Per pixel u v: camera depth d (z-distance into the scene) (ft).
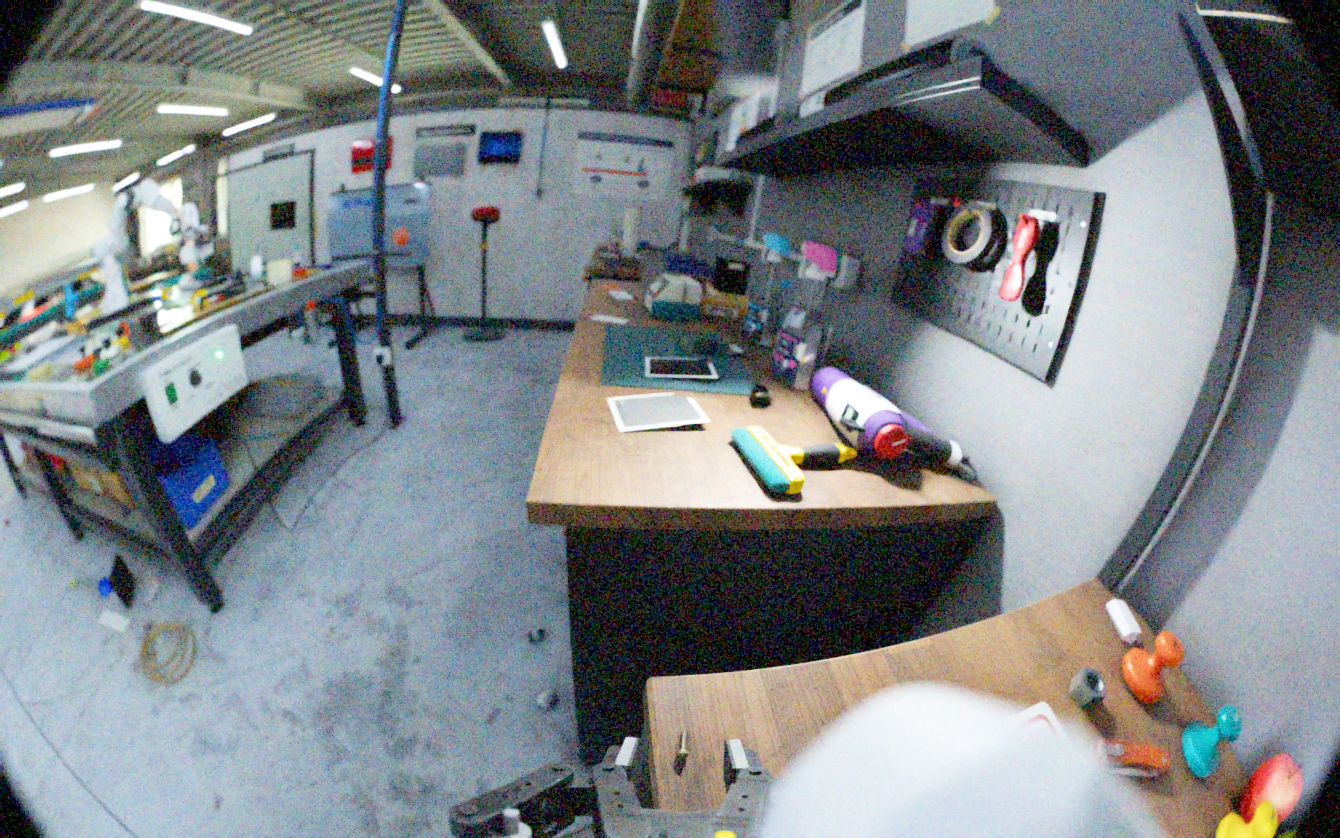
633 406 1.980
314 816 1.535
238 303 3.209
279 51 7.682
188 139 10.788
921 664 0.742
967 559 1.848
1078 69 0.817
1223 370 0.500
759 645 1.898
